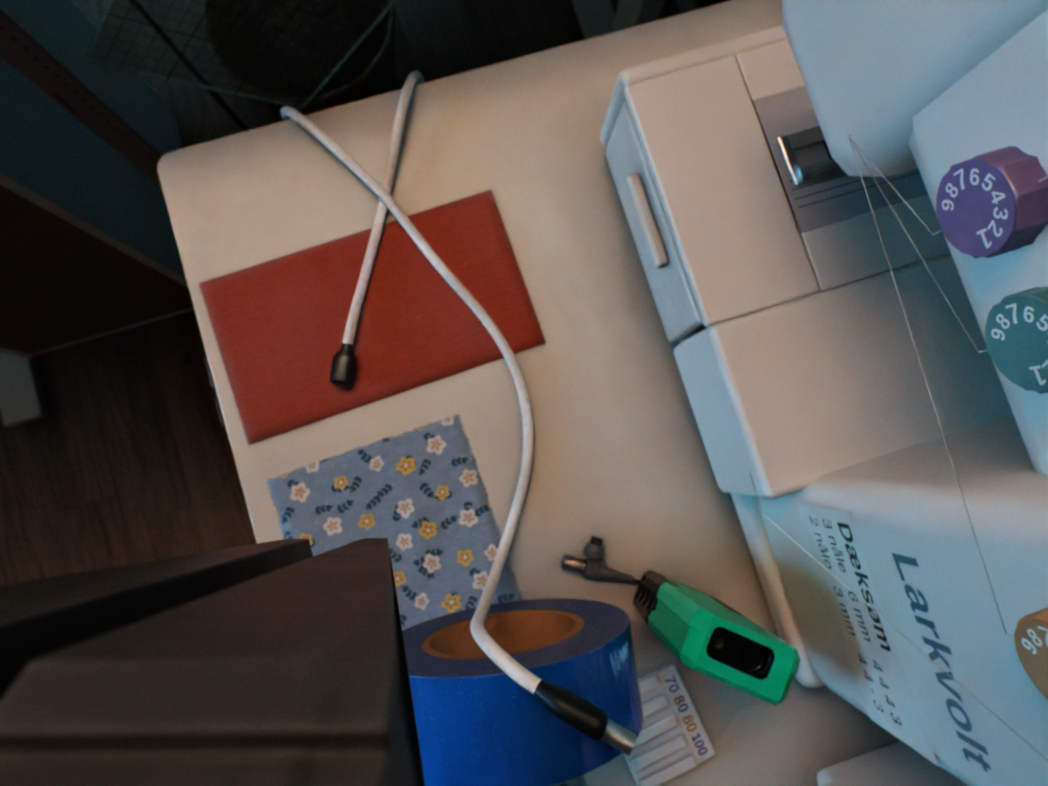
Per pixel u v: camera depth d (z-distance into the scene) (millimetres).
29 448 1209
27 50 414
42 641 60
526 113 442
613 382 424
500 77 444
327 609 60
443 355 420
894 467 291
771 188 343
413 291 425
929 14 191
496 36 1334
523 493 408
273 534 405
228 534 1206
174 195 426
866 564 278
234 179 429
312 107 1023
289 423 412
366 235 427
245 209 427
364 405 416
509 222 433
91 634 66
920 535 236
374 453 412
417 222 429
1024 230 178
